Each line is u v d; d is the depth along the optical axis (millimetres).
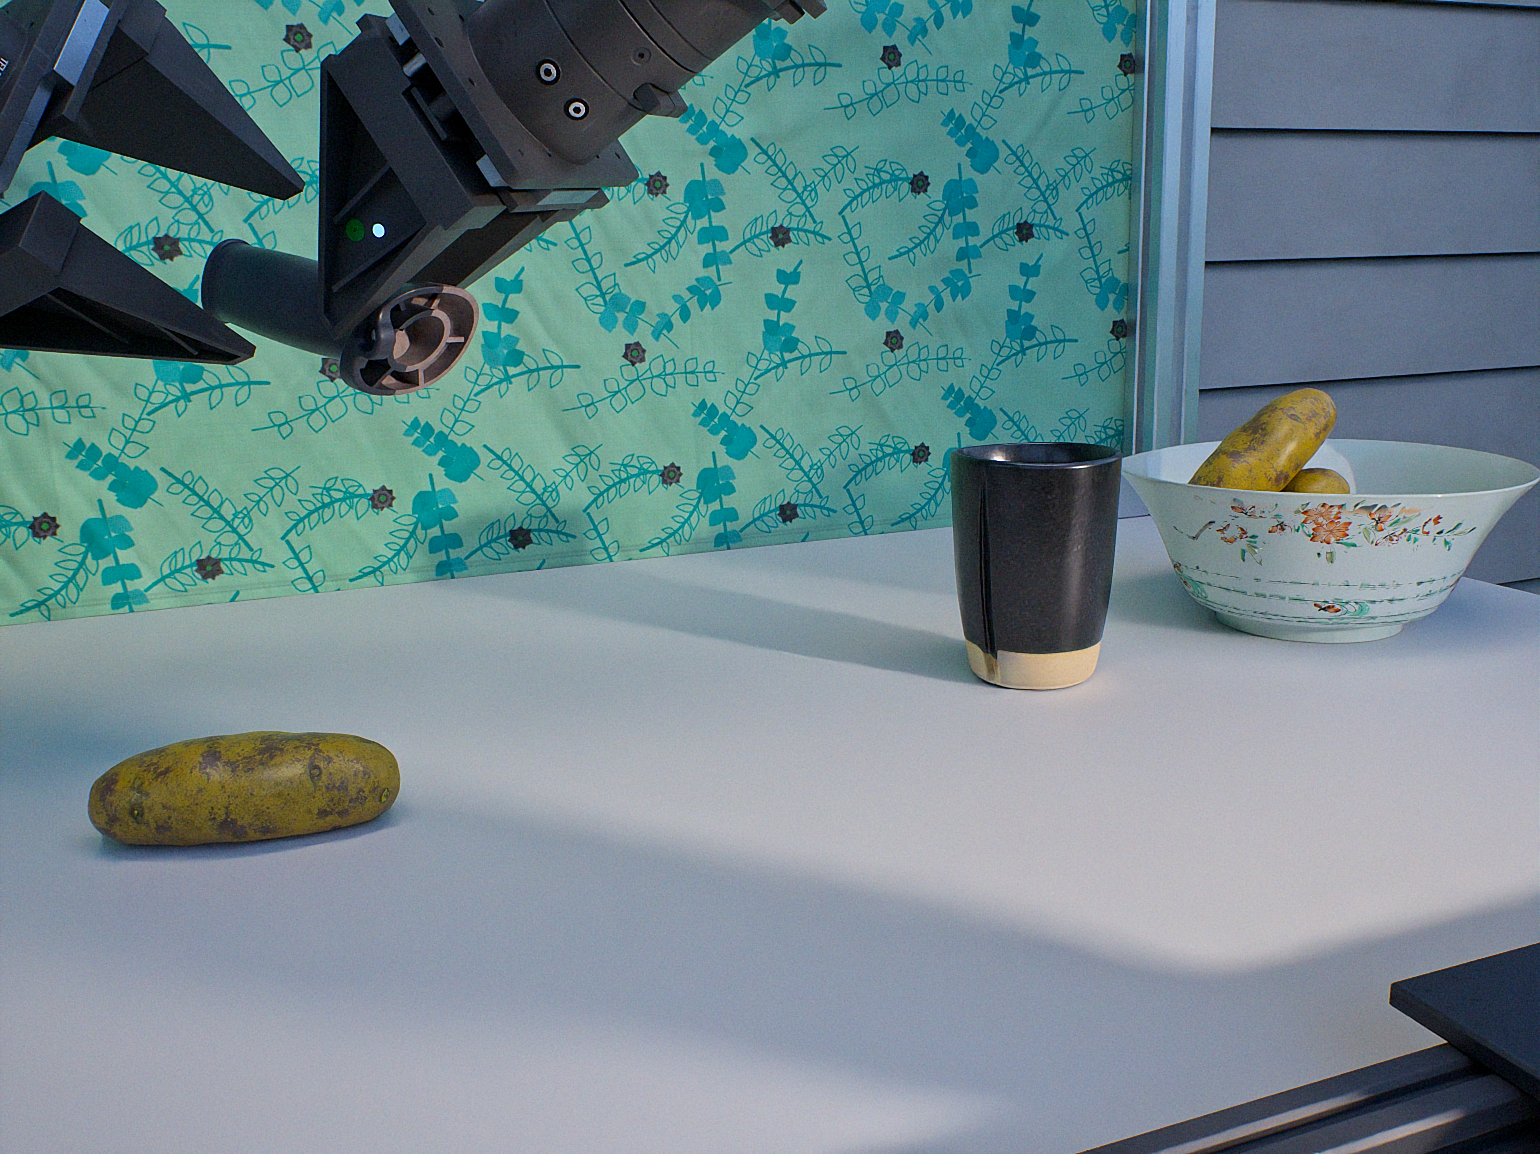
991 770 492
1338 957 352
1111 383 990
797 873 412
